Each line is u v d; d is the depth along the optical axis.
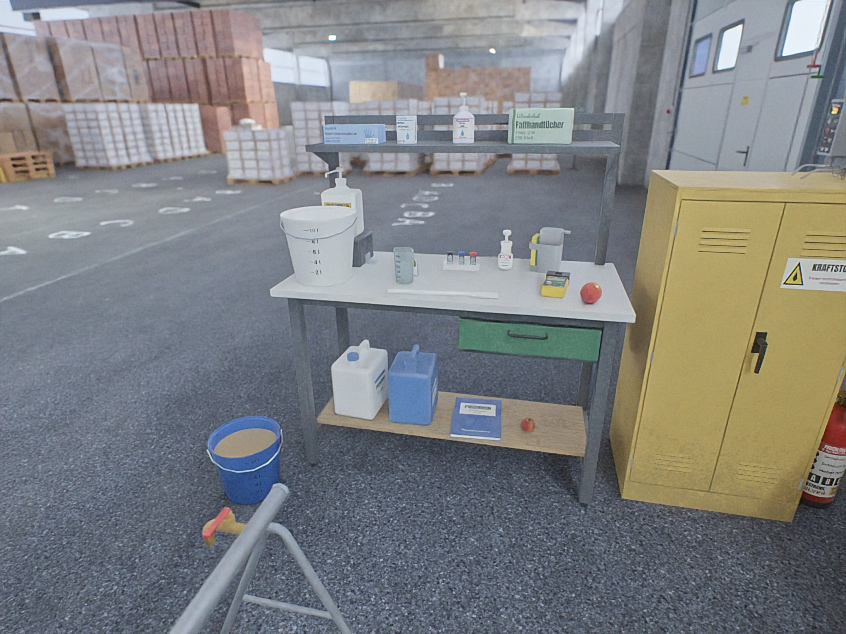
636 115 9.597
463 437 2.142
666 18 8.922
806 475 1.849
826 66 3.555
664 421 1.894
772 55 4.511
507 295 1.813
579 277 1.994
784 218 1.550
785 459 1.844
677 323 1.745
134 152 14.619
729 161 5.369
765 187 1.542
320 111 11.428
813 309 1.630
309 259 1.873
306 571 1.241
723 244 1.614
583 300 1.728
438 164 11.870
